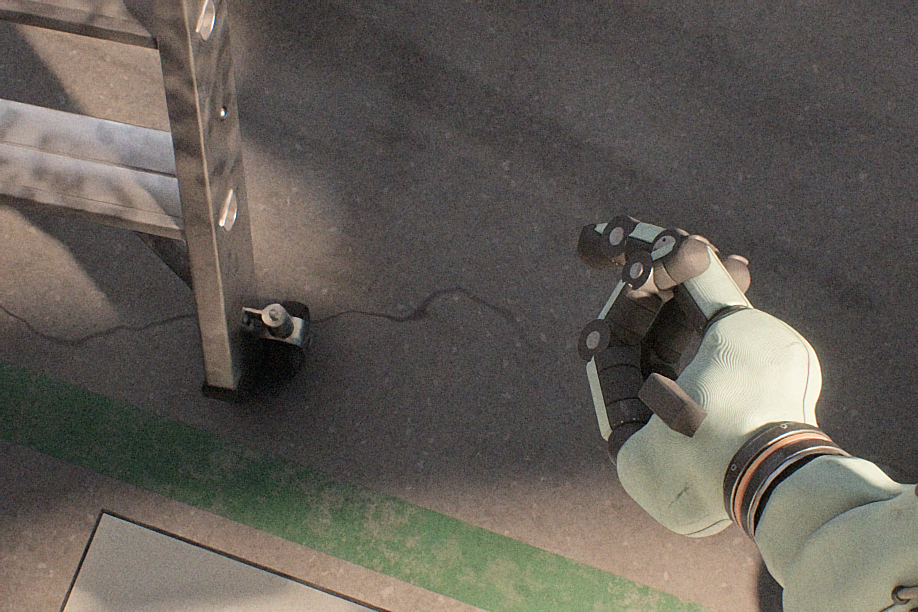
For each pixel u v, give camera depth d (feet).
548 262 7.882
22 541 7.773
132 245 8.019
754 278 7.809
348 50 8.145
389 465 7.741
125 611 4.680
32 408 7.891
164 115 8.136
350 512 7.707
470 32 8.126
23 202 7.086
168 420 7.841
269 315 7.441
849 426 7.650
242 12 8.216
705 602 7.536
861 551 3.302
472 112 8.046
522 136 8.008
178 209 7.017
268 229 7.994
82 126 7.114
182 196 6.831
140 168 7.067
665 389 3.672
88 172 7.073
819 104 7.952
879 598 3.257
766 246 7.835
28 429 7.873
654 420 3.746
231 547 7.710
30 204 7.085
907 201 7.836
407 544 7.664
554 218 7.921
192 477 7.783
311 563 7.674
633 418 3.833
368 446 7.763
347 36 8.159
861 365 7.701
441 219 7.953
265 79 8.141
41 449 7.851
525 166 7.979
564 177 7.957
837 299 7.766
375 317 7.880
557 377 7.773
